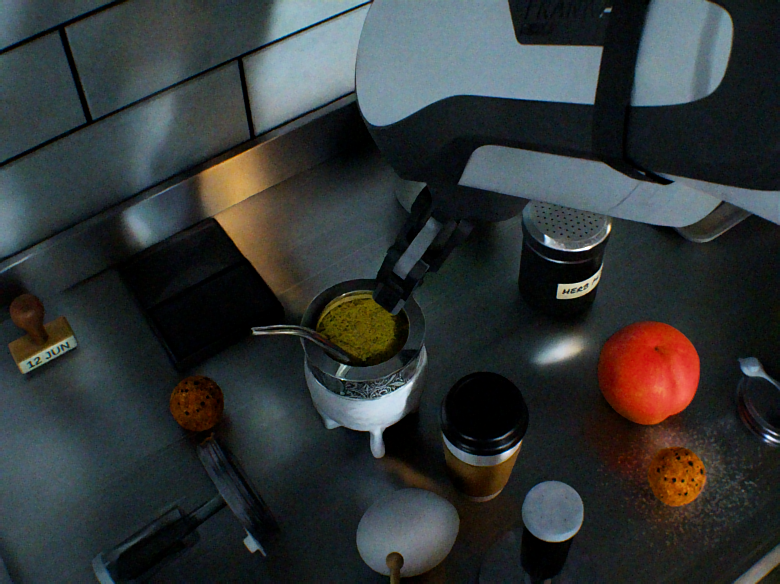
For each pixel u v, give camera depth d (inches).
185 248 37.13
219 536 29.64
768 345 33.65
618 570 28.57
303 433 31.95
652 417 30.30
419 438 31.74
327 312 29.58
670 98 9.73
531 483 30.56
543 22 11.58
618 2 10.21
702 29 9.38
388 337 28.87
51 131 32.24
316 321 28.87
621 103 10.15
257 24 34.55
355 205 38.49
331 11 36.18
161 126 34.93
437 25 13.60
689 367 29.99
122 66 32.28
